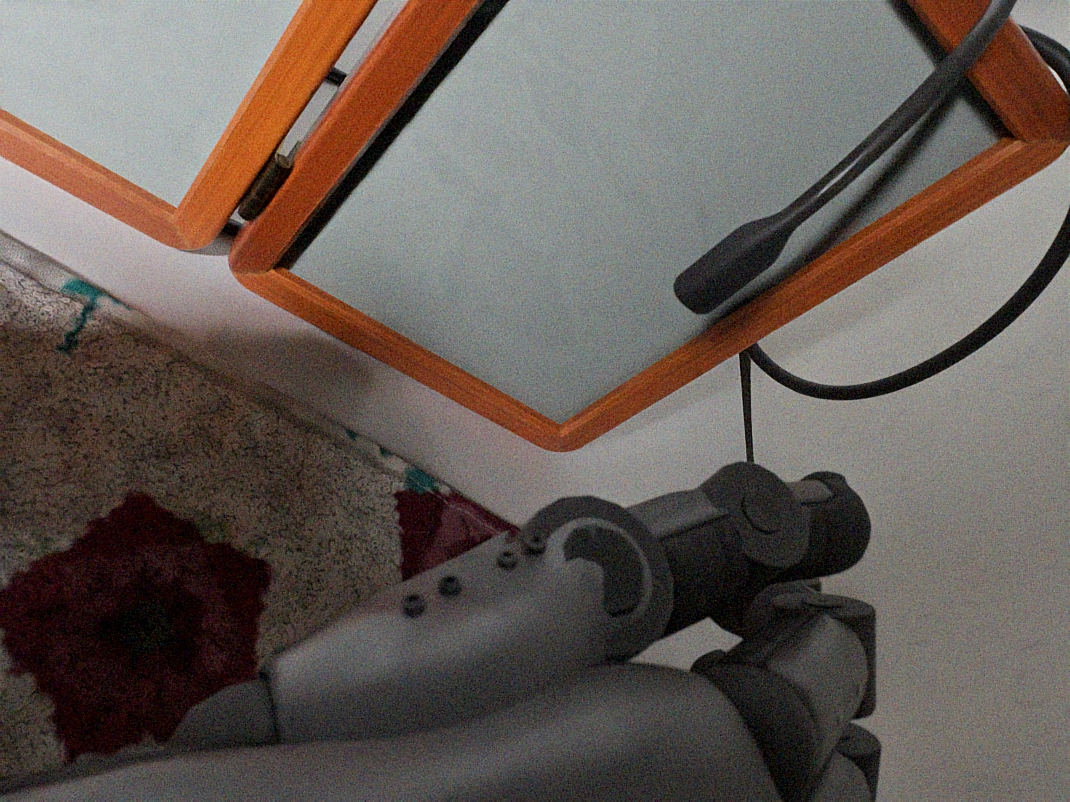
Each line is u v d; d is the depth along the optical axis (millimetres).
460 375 280
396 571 236
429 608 89
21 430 186
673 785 82
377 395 268
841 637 125
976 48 155
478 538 263
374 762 73
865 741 142
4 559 172
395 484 250
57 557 179
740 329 251
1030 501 294
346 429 247
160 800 65
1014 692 271
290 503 223
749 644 114
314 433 239
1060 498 287
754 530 122
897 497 337
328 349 263
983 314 353
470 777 74
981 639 288
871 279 427
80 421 195
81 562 181
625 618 102
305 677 81
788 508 128
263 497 218
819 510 132
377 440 259
